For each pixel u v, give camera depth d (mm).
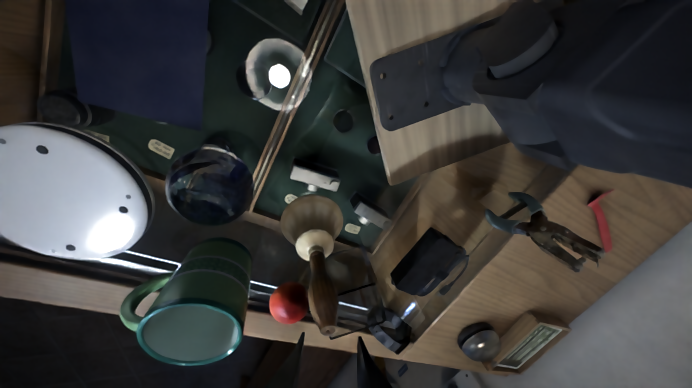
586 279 512
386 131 274
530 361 586
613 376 516
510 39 152
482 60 193
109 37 205
